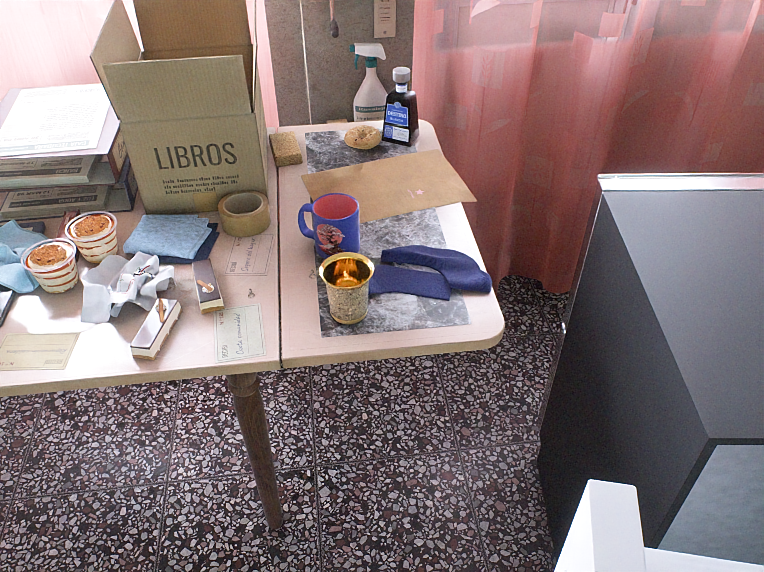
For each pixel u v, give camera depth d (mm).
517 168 2053
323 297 1225
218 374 1118
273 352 1125
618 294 1176
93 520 1708
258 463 1468
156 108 1251
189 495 1758
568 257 2163
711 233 1162
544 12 1889
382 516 1710
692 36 1994
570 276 2229
